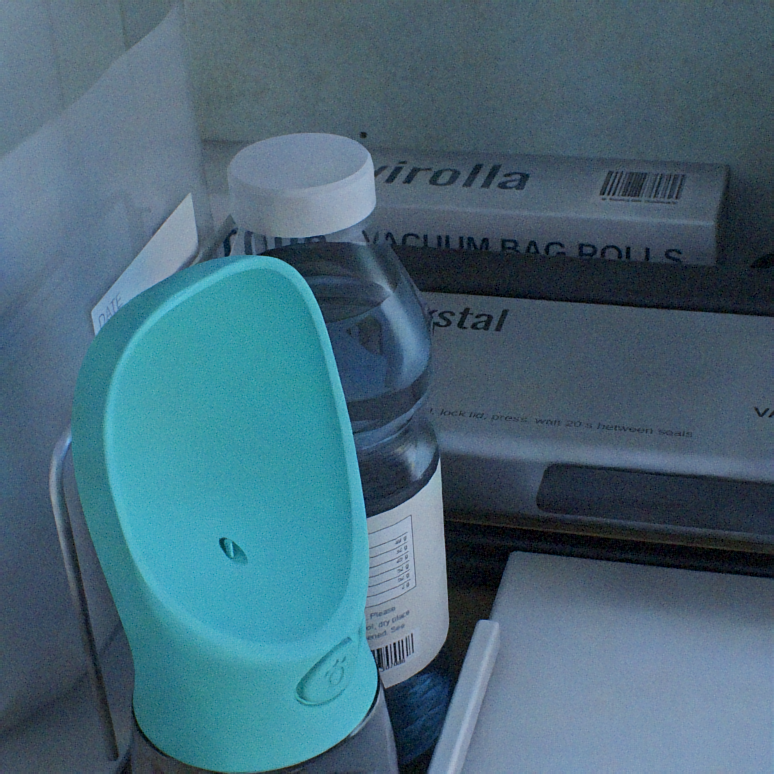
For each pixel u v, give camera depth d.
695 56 0.750
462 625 0.617
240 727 0.431
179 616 0.406
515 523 0.620
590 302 0.682
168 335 0.435
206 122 0.832
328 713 0.440
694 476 0.576
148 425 0.443
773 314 0.664
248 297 0.433
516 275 0.695
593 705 0.535
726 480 0.573
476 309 0.674
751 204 0.782
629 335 0.649
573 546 0.608
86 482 0.399
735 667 0.546
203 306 0.433
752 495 0.562
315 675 0.429
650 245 0.723
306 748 0.438
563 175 0.768
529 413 0.605
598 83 0.769
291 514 0.450
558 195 0.746
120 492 0.428
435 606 0.530
